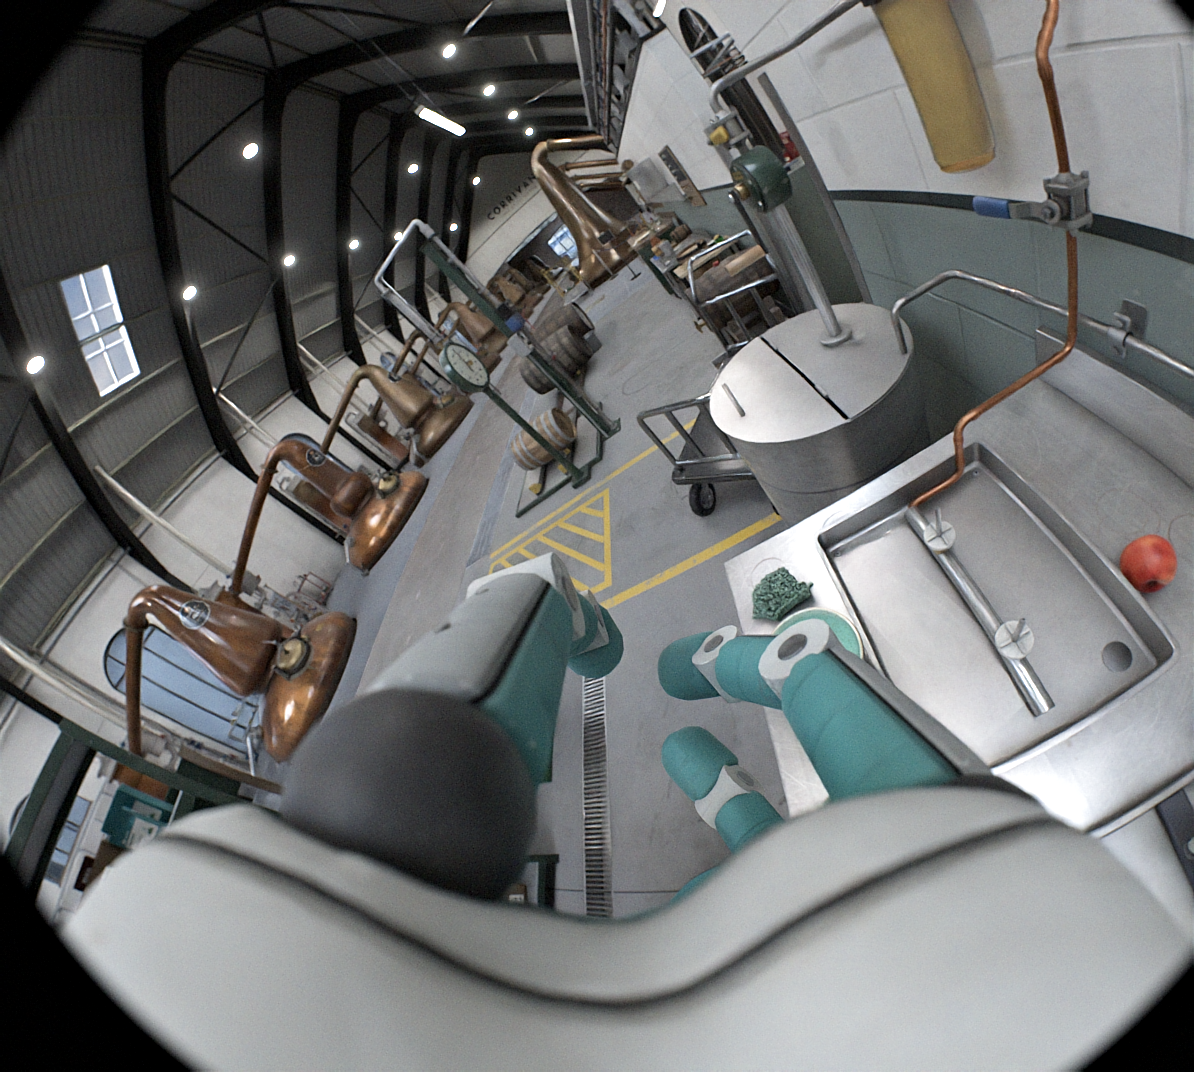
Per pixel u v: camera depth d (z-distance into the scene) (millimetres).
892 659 415
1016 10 141
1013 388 375
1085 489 345
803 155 769
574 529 2807
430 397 10201
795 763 413
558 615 56
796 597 541
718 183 2075
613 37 1474
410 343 12272
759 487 1933
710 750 108
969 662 349
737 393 932
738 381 963
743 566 668
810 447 724
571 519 2925
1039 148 249
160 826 436
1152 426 271
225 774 801
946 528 407
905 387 658
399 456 12859
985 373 666
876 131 494
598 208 9894
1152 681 175
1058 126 176
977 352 655
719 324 2515
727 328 2658
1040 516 365
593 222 9883
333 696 4186
